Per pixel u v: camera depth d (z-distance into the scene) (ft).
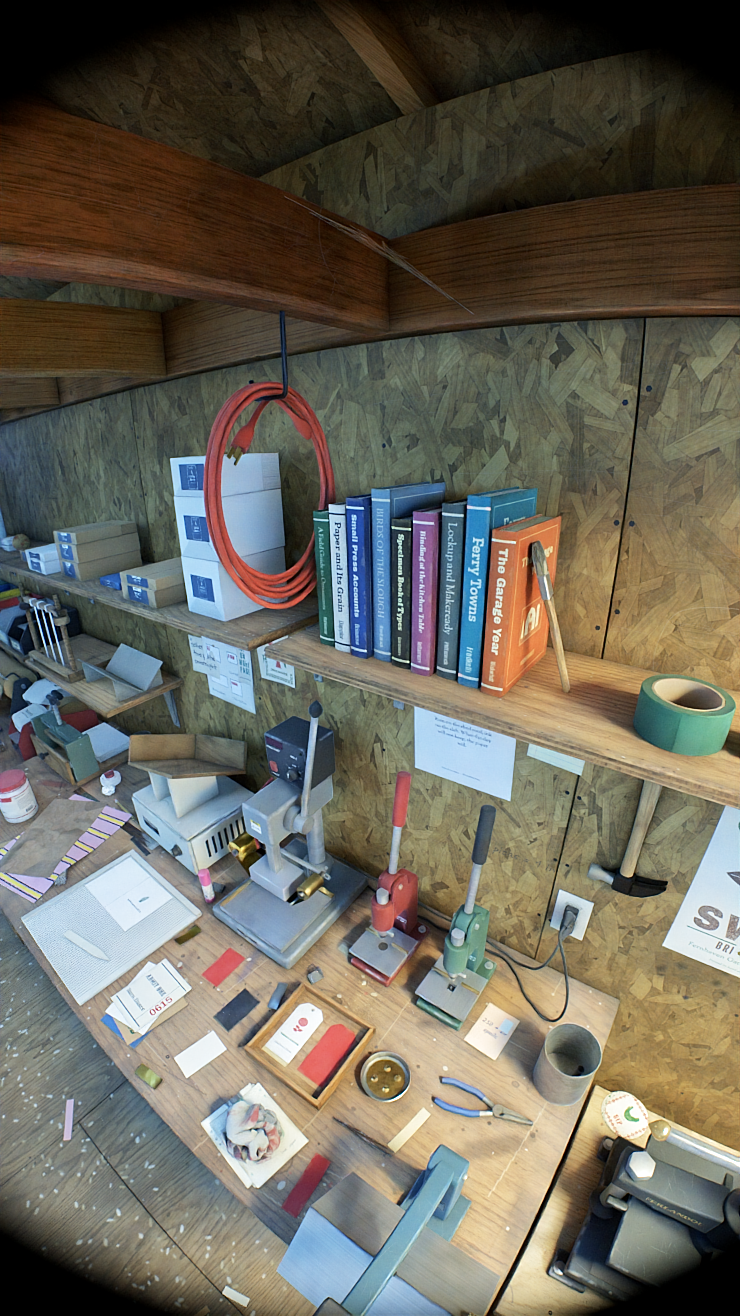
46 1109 4.486
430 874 3.801
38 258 1.124
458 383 2.398
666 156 1.539
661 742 1.720
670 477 2.002
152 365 3.333
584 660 2.442
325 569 2.482
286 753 3.443
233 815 4.353
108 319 2.985
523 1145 2.330
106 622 5.698
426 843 3.703
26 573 4.539
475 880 2.837
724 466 1.863
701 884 2.508
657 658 2.296
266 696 4.250
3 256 1.055
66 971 3.254
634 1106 3.155
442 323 2.211
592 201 1.667
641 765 1.652
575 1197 2.658
